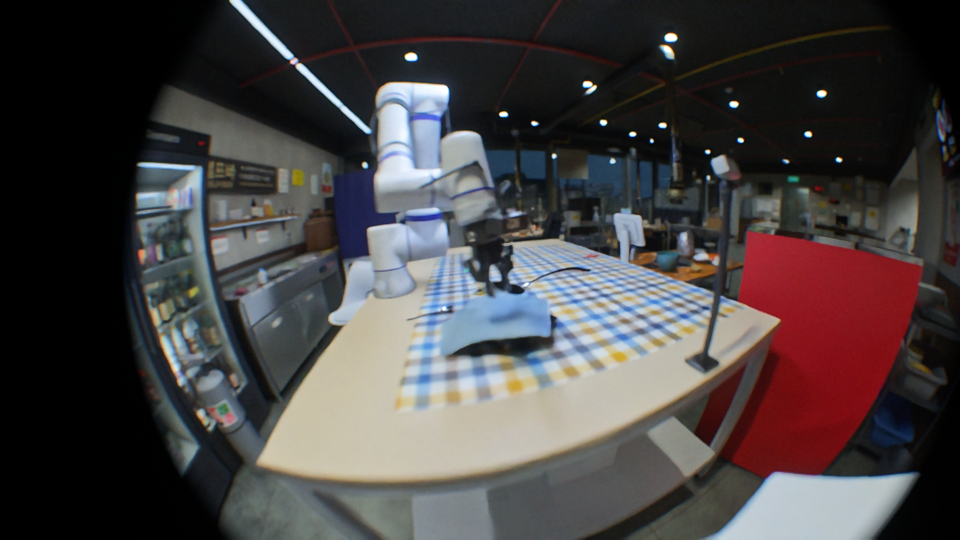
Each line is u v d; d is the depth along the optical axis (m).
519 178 4.104
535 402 0.393
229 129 0.745
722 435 0.695
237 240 1.090
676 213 5.366
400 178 0.492
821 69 0.984
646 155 5.841
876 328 0.312
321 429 0.245
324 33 0.869
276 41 0.594
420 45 1.536
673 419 0.944
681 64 1.926
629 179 5.782
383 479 0.205
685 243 2.059
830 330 0.475
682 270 1.694
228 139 0.770
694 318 0.659
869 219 2.739
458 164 0.470
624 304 0.801
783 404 0.607
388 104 0.631
